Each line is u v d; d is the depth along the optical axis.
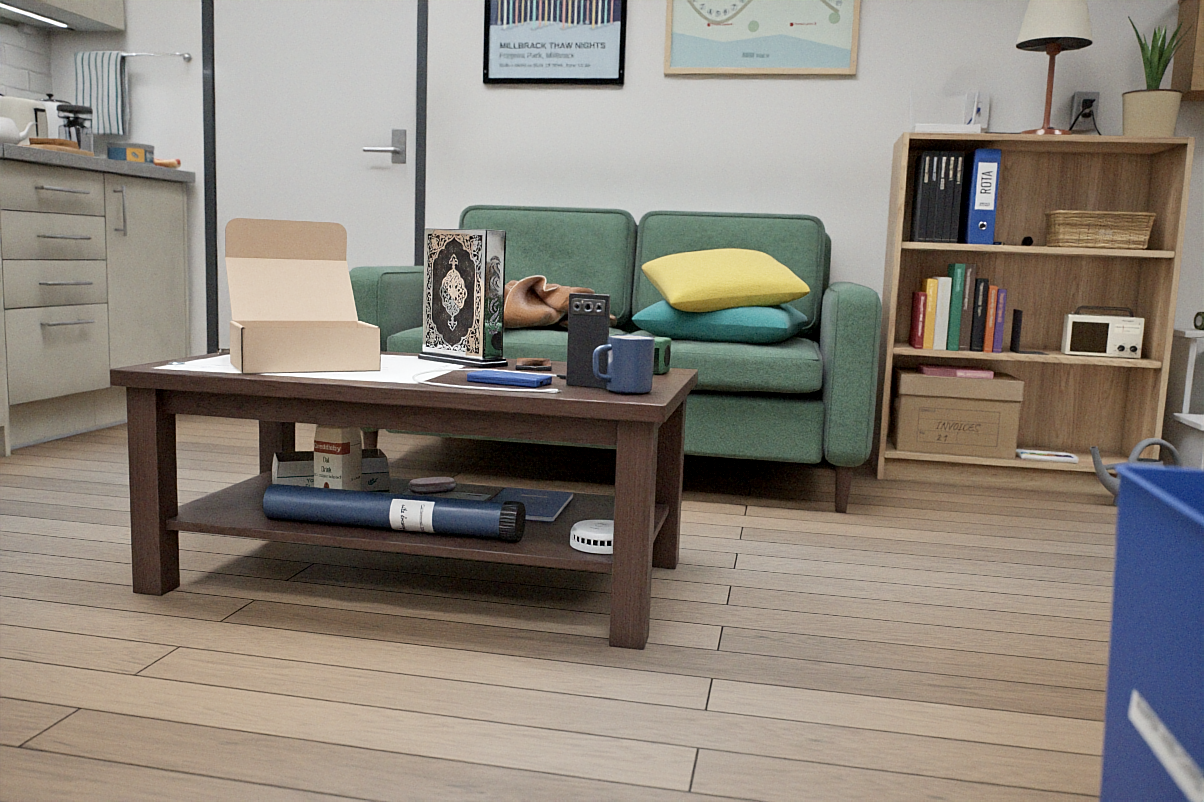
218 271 3.743
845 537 2.383
